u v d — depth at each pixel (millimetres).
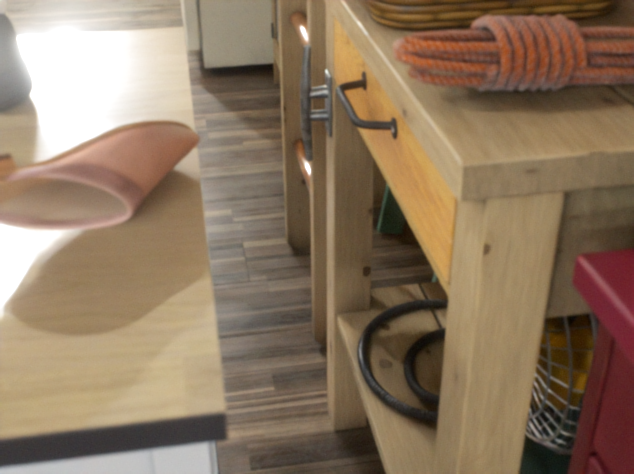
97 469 464
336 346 1362
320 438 1446
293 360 1626
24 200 582
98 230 606
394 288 1386
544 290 642
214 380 465
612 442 558
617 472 555
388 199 1966
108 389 460
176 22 3510
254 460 1404
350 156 1189
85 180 539
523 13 812
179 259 572
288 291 1825
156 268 563
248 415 1497
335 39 1081
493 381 682
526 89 674
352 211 1236
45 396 455
